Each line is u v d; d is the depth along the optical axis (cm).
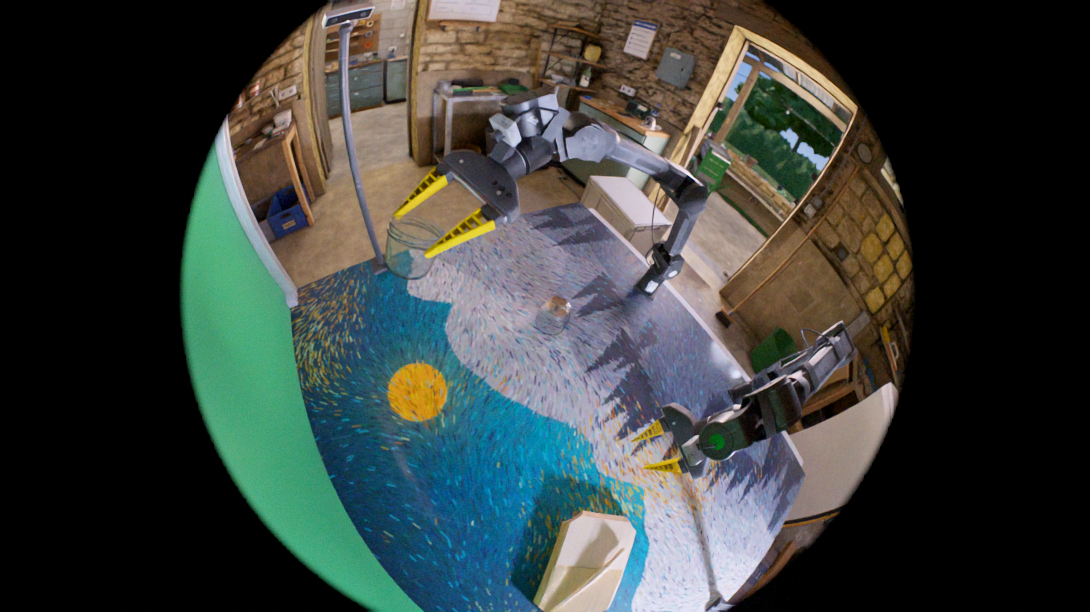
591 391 58.1
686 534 39.1
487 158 34.4
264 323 33.7
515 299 68.7
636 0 131.3
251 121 75.1
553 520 39.4
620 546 35.8
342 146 226.5
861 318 99.0
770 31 69.2
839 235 108.3
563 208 98.9
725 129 304.2
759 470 50.7
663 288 85.0
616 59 191.6
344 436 38.6
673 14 121.5
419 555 28.8
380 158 220.5
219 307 18.6
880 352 83.9
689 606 23.7
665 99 176.5
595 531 37.6
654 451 51.7
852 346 27.8
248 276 30.5
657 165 41.2
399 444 41.6
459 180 34.2
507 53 172.8
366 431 40.9
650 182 227.1
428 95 169.4
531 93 29.7
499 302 67.0
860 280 99.3
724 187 358.8
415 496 36.4
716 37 110.8
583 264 82.5
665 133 185.6
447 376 52.6
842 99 60.9
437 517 35.0
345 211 167.3
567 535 36.5
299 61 72.4
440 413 47.6
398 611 13.9
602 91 219.8
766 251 161.8
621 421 55.0
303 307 51.0
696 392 63.5
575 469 46.7
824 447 63.0
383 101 342.2
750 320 190.6
